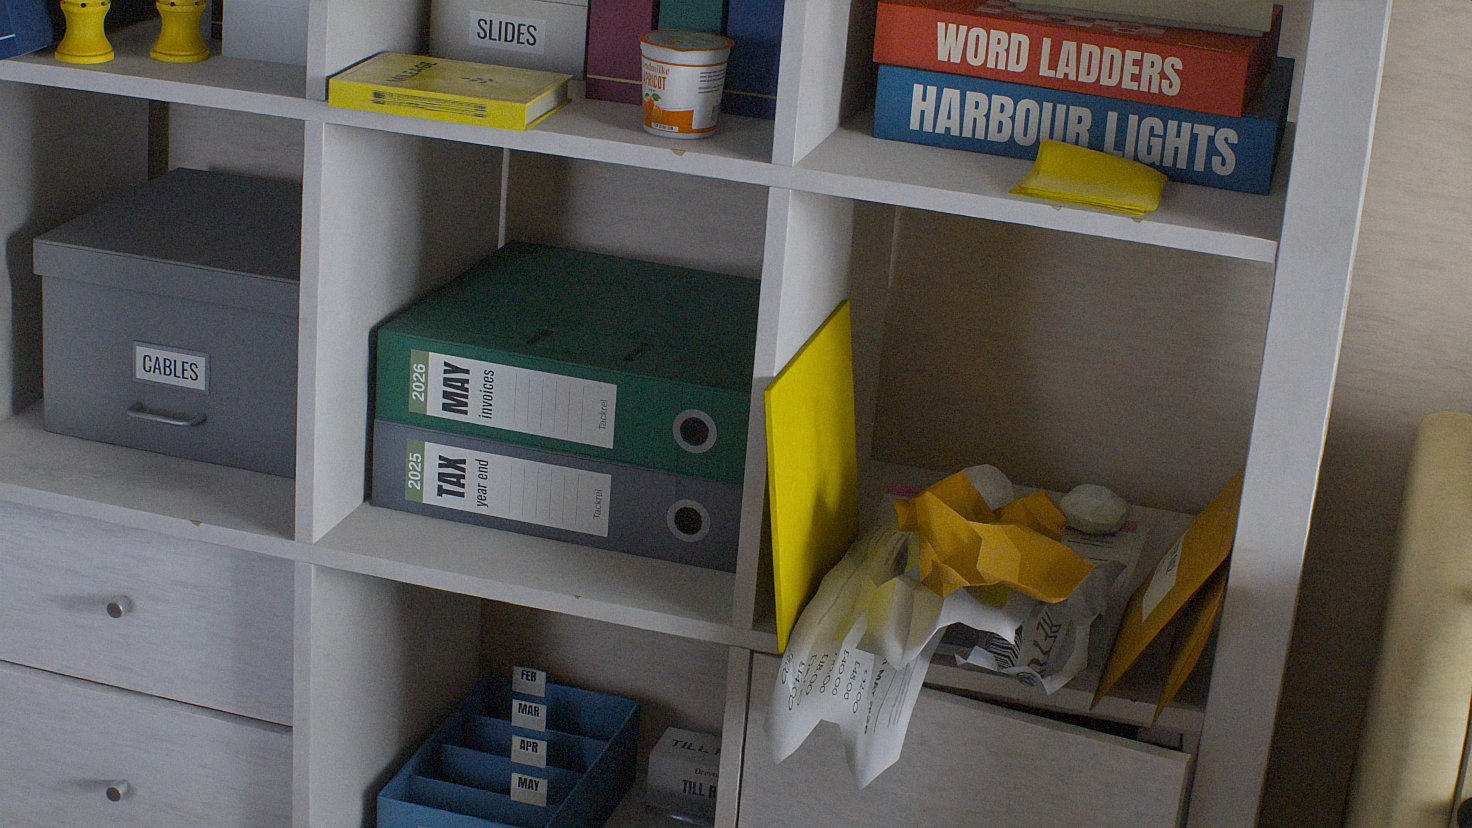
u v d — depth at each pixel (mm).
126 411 2109
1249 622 1771
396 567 1948
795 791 1908
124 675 2094
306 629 1988
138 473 2068
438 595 2264
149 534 2043
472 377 1983
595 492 1986
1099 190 1741
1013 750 1821
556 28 1954
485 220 2221
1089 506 2064
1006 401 2226
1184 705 1813
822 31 1779
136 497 2022
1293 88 2071
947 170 1787
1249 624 1771
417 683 2248
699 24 1871
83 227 2116
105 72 1885
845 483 2003
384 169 1976
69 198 2203
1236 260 2130
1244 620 1771
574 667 2428
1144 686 1839
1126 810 1797
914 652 1785
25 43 1885
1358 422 2144
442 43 1986
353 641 2079
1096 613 1895
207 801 2100
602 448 1970
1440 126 2047
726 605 1919
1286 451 1725
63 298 2092
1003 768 1829
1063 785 1812
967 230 2187
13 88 2075
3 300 2121
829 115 1845
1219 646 1782
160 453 2113
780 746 1819
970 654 1799
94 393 2112
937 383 2239
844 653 1833
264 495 2048
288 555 1972
